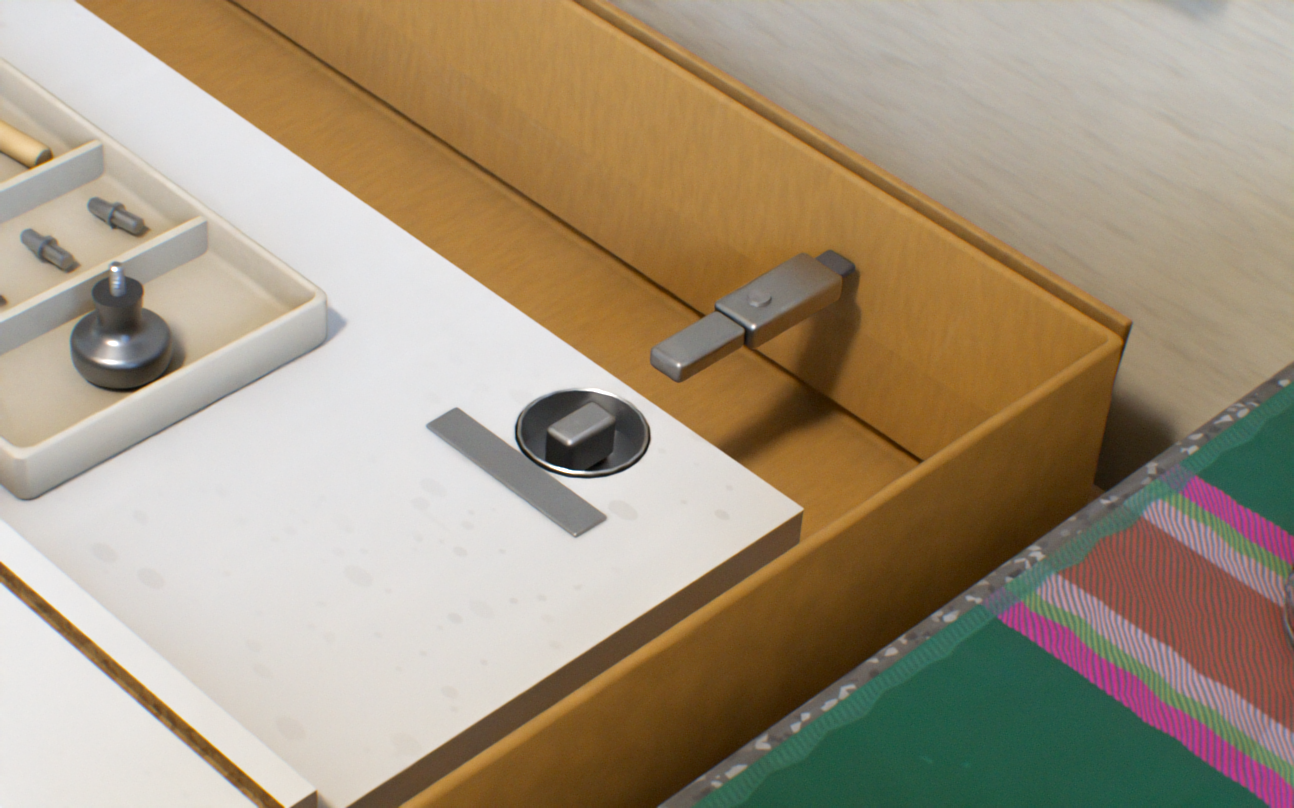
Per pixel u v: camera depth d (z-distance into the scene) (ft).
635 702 2.271
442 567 2.457
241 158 2.858
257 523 2.483
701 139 2.844
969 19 2.773
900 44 2.853
